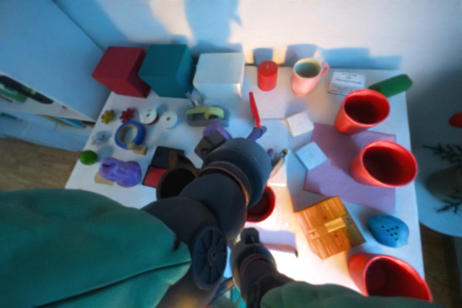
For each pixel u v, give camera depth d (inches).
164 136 24.48
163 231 3.30
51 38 23.15
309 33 20.14
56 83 24.36
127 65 24.17
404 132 18.73
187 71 23.99
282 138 21.09
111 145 25.74
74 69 26.23
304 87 20.38
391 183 15.25
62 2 23.31
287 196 18.82
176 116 24.05
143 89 26.65
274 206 15.25
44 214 2.38
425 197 26.85
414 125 31.74
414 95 25.31
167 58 22.52
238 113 23.43
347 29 18.86
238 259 11.62
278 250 16.78
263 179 7.41
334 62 23.02
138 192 22.36
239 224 5.15
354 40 19.80
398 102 19.90
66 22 24.46
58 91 24.72
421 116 29.13
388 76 21.16
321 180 18.70
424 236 37.98
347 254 16.18
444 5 15.31
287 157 20.22
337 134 20.00
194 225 3.97
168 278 3.10
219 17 20.64
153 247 3.02
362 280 12.51
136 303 2.59
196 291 3.48
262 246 12.13
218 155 7.63
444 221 25.47
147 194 22.03
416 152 29.12
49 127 48.19
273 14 19.04
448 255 35.54
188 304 3.42
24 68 21.13
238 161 7.30
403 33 18.06
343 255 16.21
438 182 25.29
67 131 47.97
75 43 25.87
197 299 3.53
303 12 18.22
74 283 2.03
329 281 15.78
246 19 20.18
